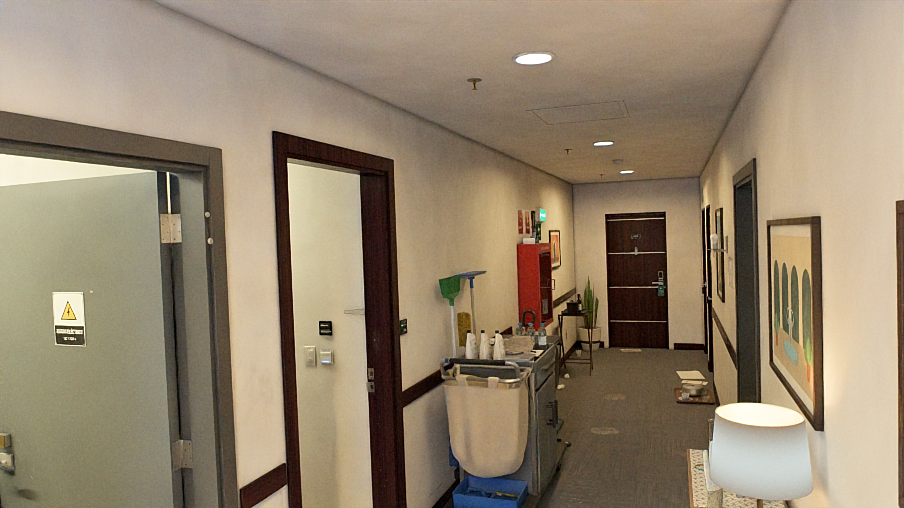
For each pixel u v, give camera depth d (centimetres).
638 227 938.6
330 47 240.2
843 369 151.9
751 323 395.5
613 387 713.6
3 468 232.6
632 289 944.8
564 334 869.8
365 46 240.6
